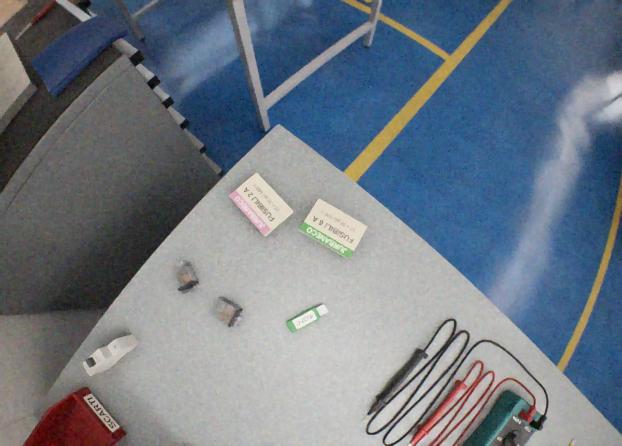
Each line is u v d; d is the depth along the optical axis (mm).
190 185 820
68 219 473
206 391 328
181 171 731
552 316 1162
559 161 1391
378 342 345
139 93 438
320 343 346
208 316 354
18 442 247
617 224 1282
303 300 360
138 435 306
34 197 366
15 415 280
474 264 1247
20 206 346
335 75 1511
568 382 311
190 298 360
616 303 1150
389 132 1417
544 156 1397
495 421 285
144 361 336
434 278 364
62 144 362
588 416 289
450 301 356
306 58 1546
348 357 341
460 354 334
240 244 378
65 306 617
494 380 323
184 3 1740
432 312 353
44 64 333
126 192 592
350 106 1456
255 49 1572
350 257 372
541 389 313
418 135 1414
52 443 271
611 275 1198
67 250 519
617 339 1090
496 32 1673
